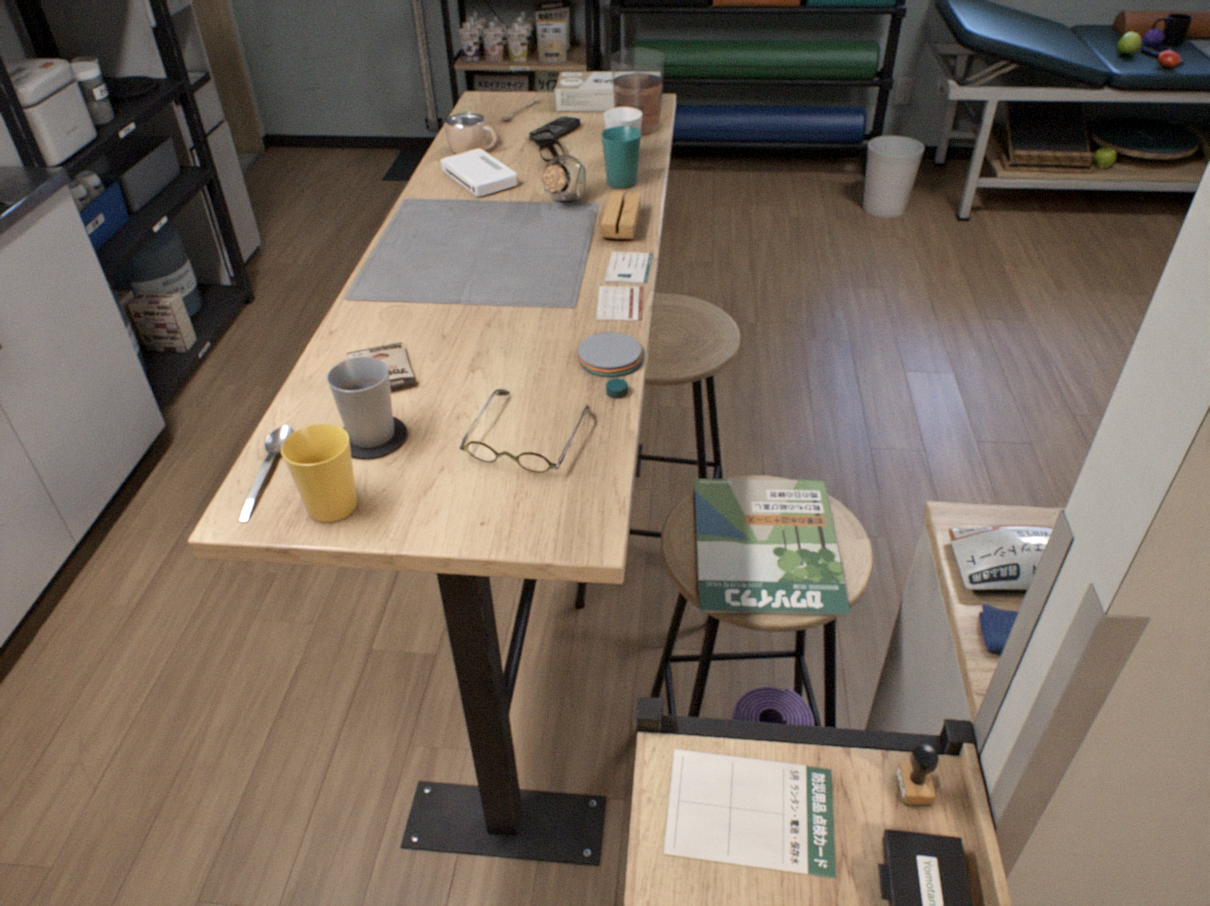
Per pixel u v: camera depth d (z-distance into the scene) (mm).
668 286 3360
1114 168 3631
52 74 2286
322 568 2326
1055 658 702
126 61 2904
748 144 3934
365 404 1119
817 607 1305
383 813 1819
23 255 2049
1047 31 3547
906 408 2776
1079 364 2931
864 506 2456
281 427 1201
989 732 847
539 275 1508
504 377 1292
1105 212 3735
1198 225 537
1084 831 802
